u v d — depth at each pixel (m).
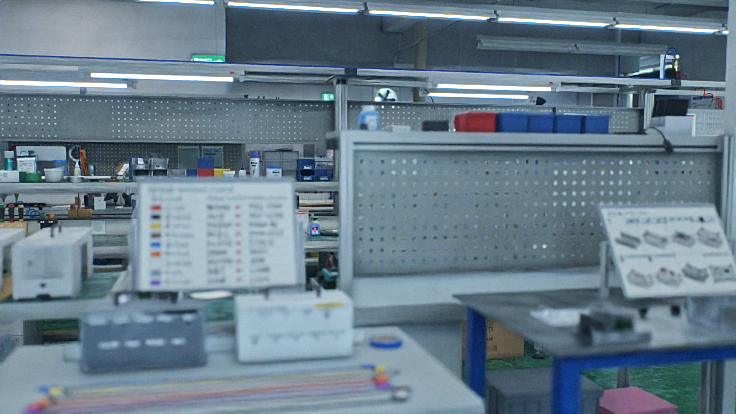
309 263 7.299
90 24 7.204
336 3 6.206
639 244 2.207
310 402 1.522
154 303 1.805
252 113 4.708
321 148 10.167
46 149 4.584
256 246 1.983
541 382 2.800
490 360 4.511
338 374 1.717
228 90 11.179
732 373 2.735
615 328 1.705
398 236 2.397
